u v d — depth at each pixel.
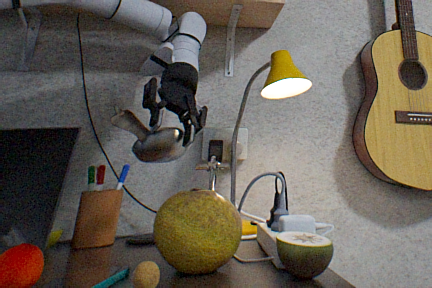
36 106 1.049
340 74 1.257
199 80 1.156
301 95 1.206
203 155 1.058
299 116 1.182
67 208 0.989
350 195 1.138
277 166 1.121
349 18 1.335
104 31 1.147
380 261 1.098
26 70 1.069
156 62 0.858
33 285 0.585
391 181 1.117
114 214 0.871
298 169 1.130
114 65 1.121
